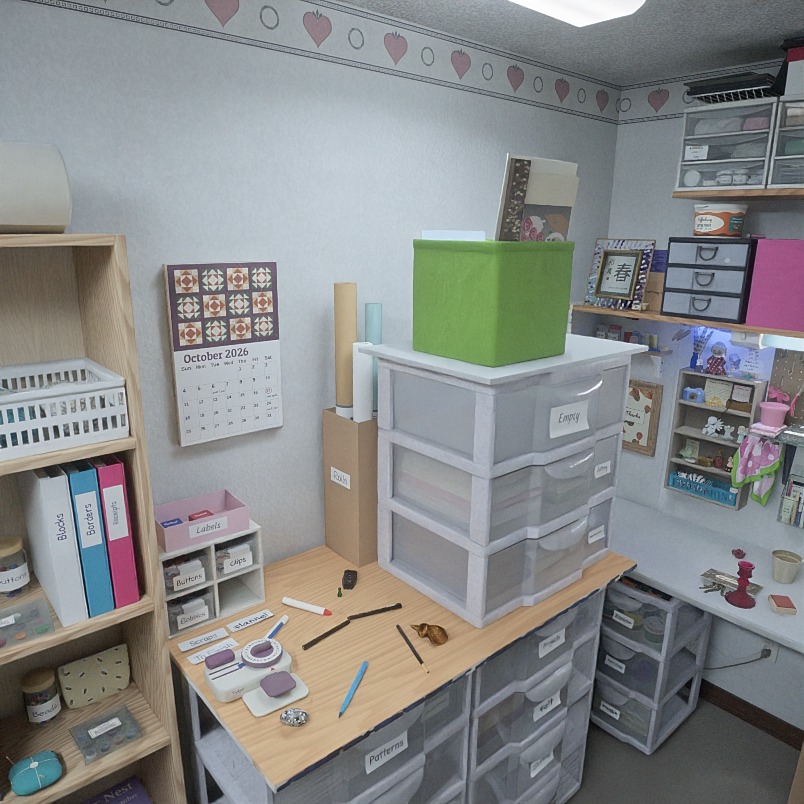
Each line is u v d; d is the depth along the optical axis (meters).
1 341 1.210
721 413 2.283
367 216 1.735
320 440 1.795
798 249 1.762
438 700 1.456
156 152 1.341
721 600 1.915
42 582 1.255
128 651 1.478
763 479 2.120
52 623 1.158
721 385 2.261
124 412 1.133
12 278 1.199
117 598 1.203
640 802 2.052
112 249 1.062
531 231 1.335
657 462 2.516
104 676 1.417
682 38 1.780
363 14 1.590
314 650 1.392
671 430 2.359
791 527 2.167
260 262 1.531
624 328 2.528
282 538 1.781
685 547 2.241
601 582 1.677
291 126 1.530
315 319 1.697
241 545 1.606
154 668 1.322
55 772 1.194
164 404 1.473
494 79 1.931
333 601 1.578
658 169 2.311
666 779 2.141
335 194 1.653
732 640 2.397
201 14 1.337
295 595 1.602
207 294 1.461
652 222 2.364
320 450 1.802
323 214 1.643
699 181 1.961
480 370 1.322
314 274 1.664
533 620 1.509
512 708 1.720
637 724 2.248
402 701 1.243
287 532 1.788
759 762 2.208
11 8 1.121
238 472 1.642
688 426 2.386
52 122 1.204
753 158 1.810
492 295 1.308
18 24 1.133
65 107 1.212
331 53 1.556
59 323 1.271
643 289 2.152
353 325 1.658
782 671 2.270
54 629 1.141
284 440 1.715
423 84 1.761
